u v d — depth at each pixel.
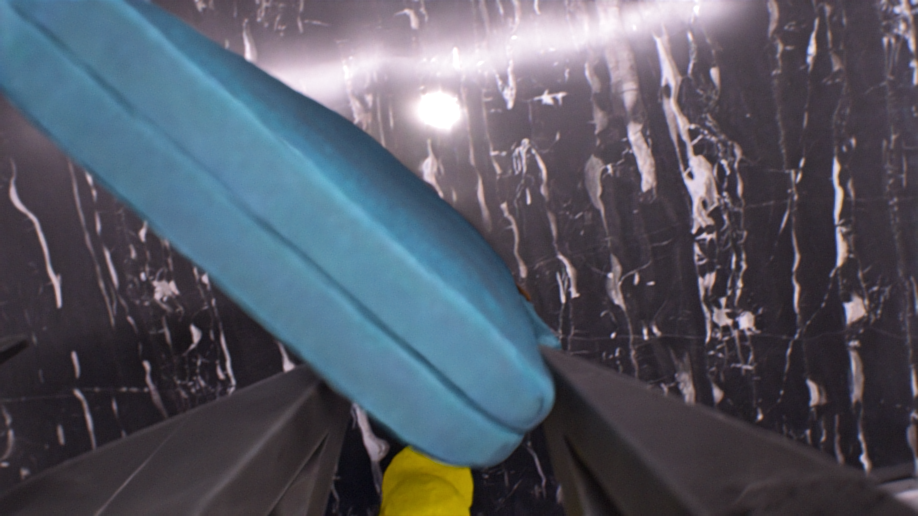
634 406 0.090
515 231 0.287
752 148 0.286
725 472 0.070
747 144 0.286
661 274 0.294
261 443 0.079
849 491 0.065
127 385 0.289
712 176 0.287
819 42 0.280
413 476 0.245
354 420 0.297
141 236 0.278
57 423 0.290
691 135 0.284
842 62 0.282
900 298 0.302
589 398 0.094
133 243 0.278
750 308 0.299
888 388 0.309
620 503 0.083
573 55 0.275
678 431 0.081
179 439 0.079
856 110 0.286
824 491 0.065
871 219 0.295
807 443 0.312
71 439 0.292
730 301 0.298
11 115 0.267
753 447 0.076
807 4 0.277
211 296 0.284
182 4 0.263
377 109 0.275
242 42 0.267
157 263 0.280
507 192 0.284
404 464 0.263
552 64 0.275
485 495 0.307
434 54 0.272
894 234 0.297
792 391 0.307
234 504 0.071
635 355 0.300
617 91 0.279
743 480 0.068
